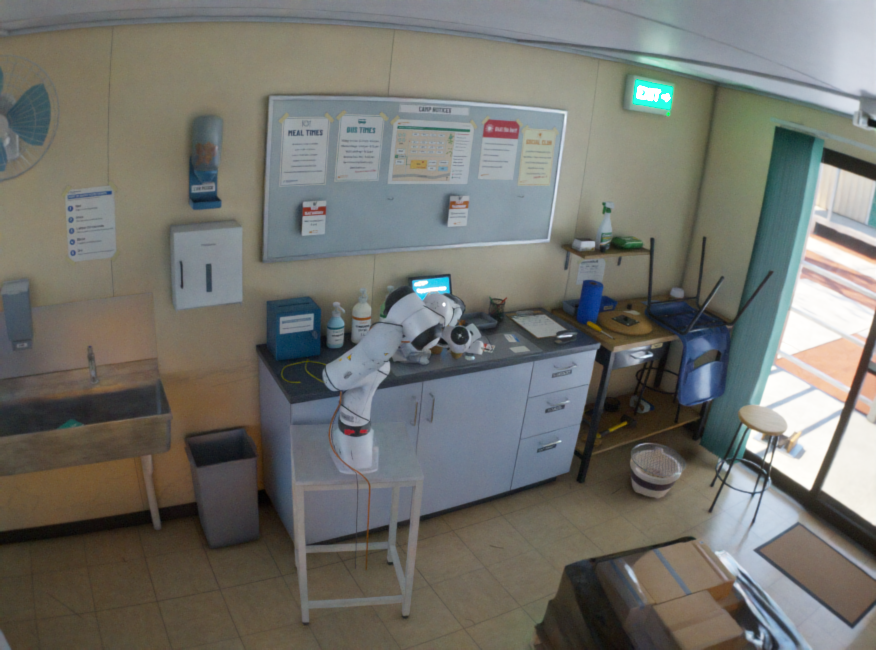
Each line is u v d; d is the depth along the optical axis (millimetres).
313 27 2471
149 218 2452
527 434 3323
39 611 2263
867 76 1020
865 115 1528
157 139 2342
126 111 2230
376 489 2959
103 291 2459
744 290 3674
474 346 2647
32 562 2519
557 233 3557
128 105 2225
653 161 3721
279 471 2892
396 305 2112
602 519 3412
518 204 3334
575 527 3337
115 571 2615
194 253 2490
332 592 2753
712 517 3457
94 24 1998
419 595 2798
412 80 2790
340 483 2282
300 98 2559
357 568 2918
